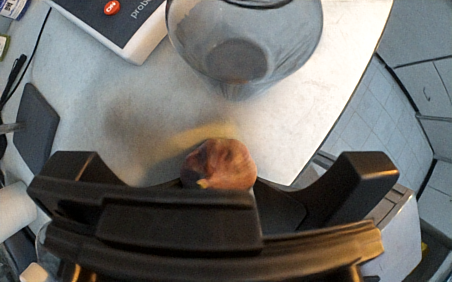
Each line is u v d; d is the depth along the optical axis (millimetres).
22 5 96
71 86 148
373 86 971
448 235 535
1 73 137
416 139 1024
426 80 629
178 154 159
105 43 107
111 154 159
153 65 146
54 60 141
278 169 160
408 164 1060
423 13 320
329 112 151
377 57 933
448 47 311
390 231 209
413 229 212
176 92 150
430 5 244
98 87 148
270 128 154
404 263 229
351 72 144
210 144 126
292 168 160
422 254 768
